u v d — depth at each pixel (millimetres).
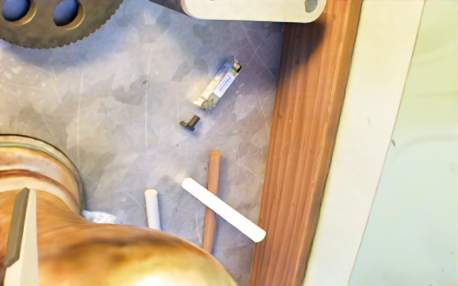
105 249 265
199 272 282
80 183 448
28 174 377
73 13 376
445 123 433
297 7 413
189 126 494
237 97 528
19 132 394
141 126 469
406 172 478
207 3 356
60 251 262
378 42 480
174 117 488
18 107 384
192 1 347
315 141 537
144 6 412
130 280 253
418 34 425
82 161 446
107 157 461
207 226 585
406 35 456
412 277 510
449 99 423
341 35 471
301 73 522
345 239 594
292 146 565
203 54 474
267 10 394
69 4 371
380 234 525
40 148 406
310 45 501
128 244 273
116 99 438
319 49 495
